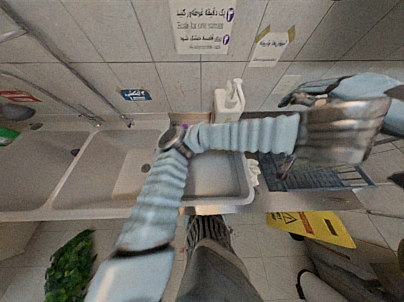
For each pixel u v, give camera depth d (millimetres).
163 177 166
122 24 275
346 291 732
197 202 281
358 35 307
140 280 98
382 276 450
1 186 508
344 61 371
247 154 519
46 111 554
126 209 397
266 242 1014
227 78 415
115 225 1077
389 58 365
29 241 1011
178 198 184
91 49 321
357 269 677
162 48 323
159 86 439
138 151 837
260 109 583
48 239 1019
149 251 117
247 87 455
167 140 224
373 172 606
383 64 383
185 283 211
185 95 484
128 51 328
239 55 345
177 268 923
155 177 175
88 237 1028
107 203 536
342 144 88
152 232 124
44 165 648
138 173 746
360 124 81
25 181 577
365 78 145
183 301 131
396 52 349
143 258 108
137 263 104
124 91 455
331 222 637
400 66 391
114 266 96
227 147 171
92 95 471
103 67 367
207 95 487
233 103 341
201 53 336
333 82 171
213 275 199
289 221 870
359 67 390
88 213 390
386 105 75
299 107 576
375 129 80
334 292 714
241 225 1081
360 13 268
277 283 881
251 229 1065
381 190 580
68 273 823
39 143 631
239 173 364
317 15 269
